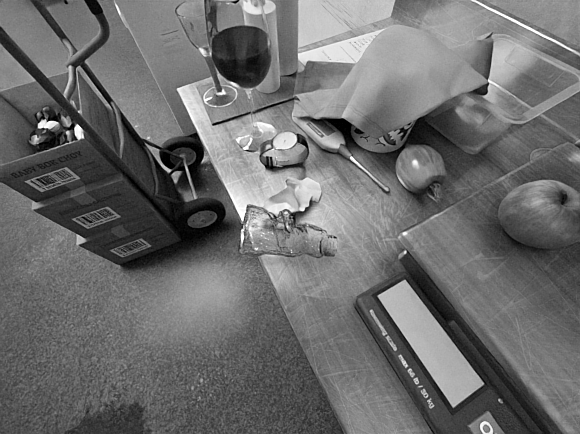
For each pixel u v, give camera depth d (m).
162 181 1.436
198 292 1.216
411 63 0.328
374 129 0.366
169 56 1.268
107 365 1.083
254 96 0.522
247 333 1.122
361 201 0.396
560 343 0.231
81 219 0.970
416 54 0.336
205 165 1.596
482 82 0.325
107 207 0.974
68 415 1.004
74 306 1.207
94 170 0.862
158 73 1.304
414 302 0.284
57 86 0.956
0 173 0.739
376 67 0.332
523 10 0.467
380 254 0.354
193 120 0.501
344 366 0.291
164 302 1.200
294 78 0.553
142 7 1.078
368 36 0.619
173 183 1.537
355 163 0.422
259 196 0.408
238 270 1.261
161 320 1.162
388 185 0.409
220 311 1.171
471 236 0.283
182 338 1.122
